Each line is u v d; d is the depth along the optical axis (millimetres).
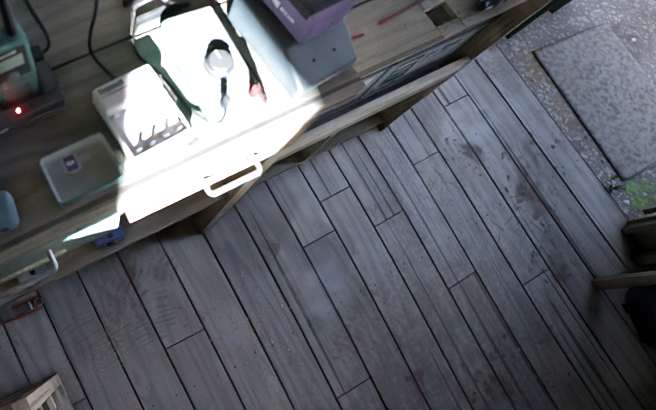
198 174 580
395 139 1438
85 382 1286
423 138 1437
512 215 1369
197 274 1350
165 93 525
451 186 1397
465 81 1488
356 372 1270
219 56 510
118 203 527
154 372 1288
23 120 518
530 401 1230
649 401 1219
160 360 1295
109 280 1351
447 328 1291
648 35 1523
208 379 1279
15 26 415
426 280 1327
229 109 510
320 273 1341
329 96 544
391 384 1258
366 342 1289
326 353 1286
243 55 558
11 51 429
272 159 814
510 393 1237
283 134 590
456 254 1343
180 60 532
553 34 1530
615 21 1540
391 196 1393
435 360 1270
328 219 1389
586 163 1441
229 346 1300
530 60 1505
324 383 1267
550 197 1380
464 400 1239
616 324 1276
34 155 532
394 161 1420
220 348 1299
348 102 1020
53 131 538
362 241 1361
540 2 831
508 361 1260
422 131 1443
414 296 1317
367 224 1373
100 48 565
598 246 1337
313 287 1332
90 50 540
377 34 722
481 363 1262
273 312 1319
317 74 516
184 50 526
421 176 1407
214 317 1320
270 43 516
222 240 1371
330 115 1037
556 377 1245
